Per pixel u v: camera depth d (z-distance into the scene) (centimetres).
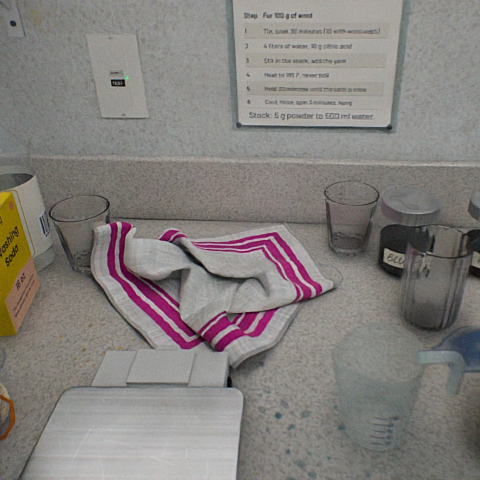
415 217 55.8
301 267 62.3
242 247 67.1
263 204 71.7
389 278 60.8
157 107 68.9
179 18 62.9
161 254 60.1
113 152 72.8
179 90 67.4
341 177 68.7
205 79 66.4
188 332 52.4
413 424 42.4
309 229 71.5
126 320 54.5
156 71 66.4
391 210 57.1
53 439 38.1
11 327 52.0
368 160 68.4
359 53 62.8
